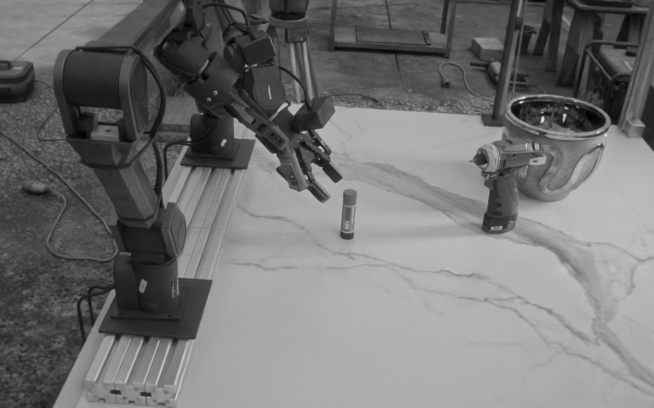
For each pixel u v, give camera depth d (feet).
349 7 21.190
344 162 5.221
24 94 13.592
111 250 9.414
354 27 19.320
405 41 17.370
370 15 20.510
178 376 3.055
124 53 2.465
